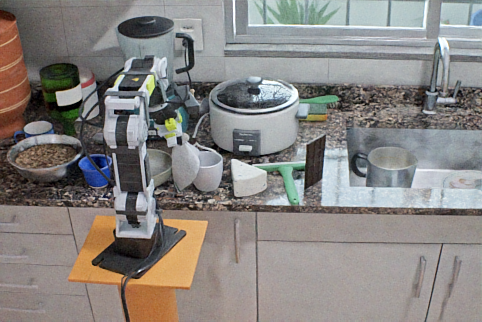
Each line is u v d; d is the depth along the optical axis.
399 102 2.597
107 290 2.470
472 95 2.557
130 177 1.868
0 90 2.332
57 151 2.287
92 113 2.558
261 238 2.279
